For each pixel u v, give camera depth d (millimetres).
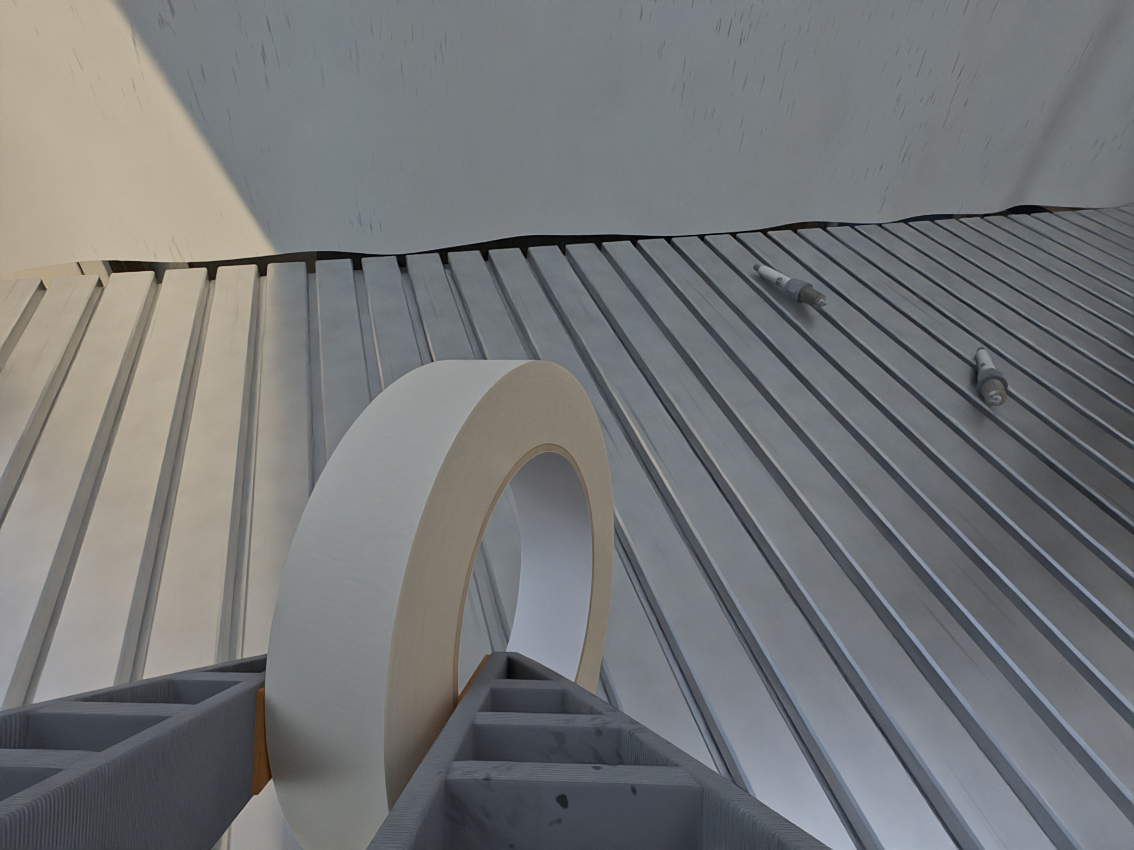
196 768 71
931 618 330
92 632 287
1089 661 319
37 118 461
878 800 261
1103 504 412
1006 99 704
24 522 329
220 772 76
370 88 495
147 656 281
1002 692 302
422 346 500
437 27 491
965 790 267
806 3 562
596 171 614
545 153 593
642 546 351
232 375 434
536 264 601
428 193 566
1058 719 296
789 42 579
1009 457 436
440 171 560
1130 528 399
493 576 328
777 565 357
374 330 490
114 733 72
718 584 343
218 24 453
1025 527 387
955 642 321
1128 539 386
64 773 56
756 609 326
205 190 515
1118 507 407
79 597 300
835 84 631
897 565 356
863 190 716
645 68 560
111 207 508
